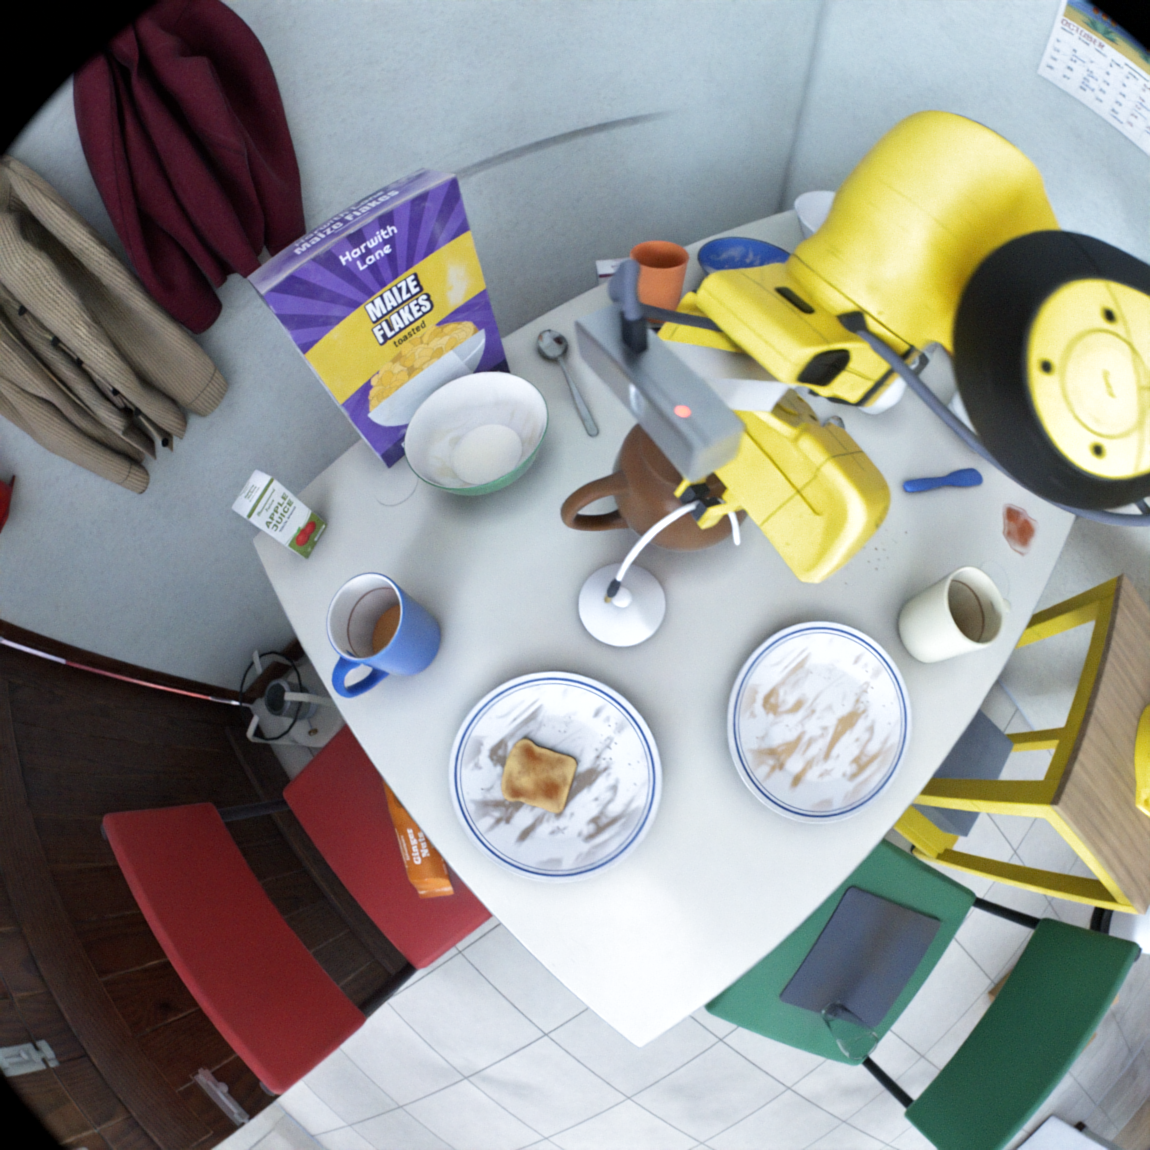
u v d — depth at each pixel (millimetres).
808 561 274
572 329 576
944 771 886
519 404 496
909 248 144
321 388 703
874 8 288
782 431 252
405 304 365
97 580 520
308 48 174
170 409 429
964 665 452
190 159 176
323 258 264
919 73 407
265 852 805
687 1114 855
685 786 427
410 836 608
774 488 275
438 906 633
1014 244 84
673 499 383
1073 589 719
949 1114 300
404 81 317
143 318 304
